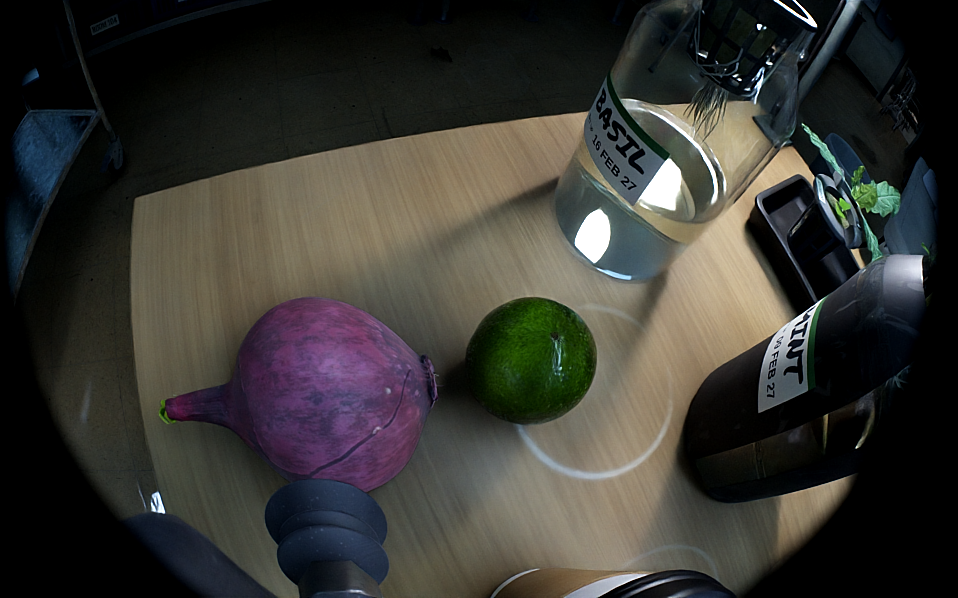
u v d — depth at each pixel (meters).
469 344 0.164
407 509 0.150
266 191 0.226
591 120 0.200
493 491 0.160
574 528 0.153
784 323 0.239
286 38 1.583
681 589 0.059
